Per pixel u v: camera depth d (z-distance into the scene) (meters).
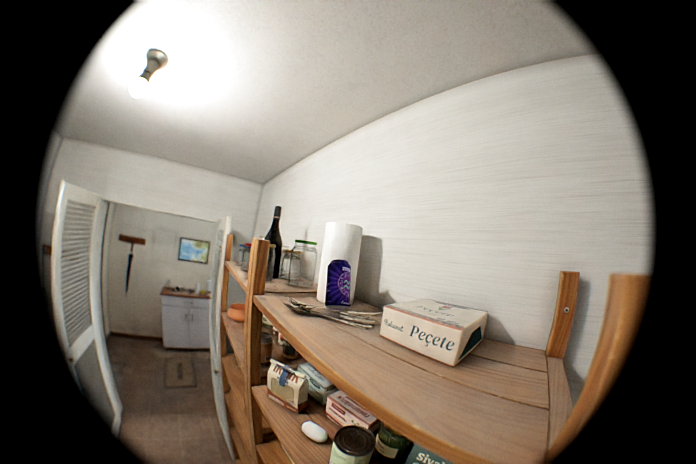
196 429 1.013
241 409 0.583
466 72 0.386
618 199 0.153
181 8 0.202
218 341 0.981
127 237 1.936
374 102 0.599
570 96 0.213
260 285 0.500
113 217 1.785
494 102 0.365
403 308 0.325
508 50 0.268
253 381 0.461
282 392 0.407
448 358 0.229
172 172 1.227
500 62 0.312
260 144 0.978
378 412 0.151
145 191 1.089
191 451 0.752
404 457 0.247
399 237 0.547
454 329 0.235
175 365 1.788
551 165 0.266
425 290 0.458
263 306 0.416
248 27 0.313
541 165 0.284
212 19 0.264
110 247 1.747
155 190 1.144
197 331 2.350
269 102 0.634
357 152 0.754
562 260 0.238
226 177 1.531
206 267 2.784
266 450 0.411
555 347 0.192
